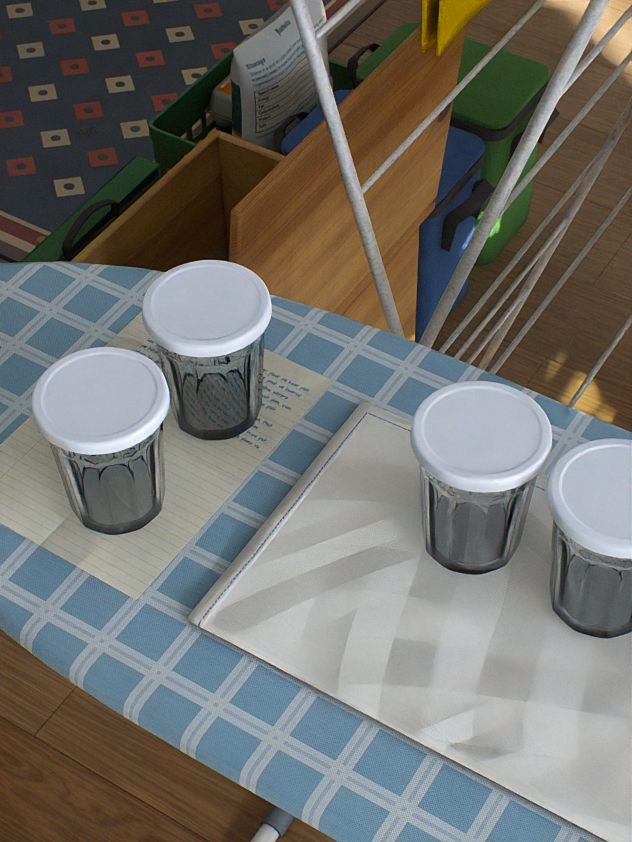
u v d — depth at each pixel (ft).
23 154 9.070
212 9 10.084
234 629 3.192
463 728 3.024
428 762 2.997
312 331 3.823
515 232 8.484
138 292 3.932
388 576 3.290
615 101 9.345
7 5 10.162
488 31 9.882
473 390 3.177
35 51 9.793
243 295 3.399
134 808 6.180
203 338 3.309
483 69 7.904
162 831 6.109
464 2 4.899
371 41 9.831
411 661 3.141
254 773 2.993
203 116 8.642
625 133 9.128
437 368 3.727
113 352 3.283
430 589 3.265
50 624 3.236
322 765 2.997
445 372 3.717
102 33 9.918
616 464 3.031
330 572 3.300
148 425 3.141
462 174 7.343
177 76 9.578
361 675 3.113
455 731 3.019
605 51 9.706
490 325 8.037
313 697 3.102
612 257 8.384
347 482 3.471
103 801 6.204
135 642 3.201
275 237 5.525
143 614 3.249
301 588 3.273
